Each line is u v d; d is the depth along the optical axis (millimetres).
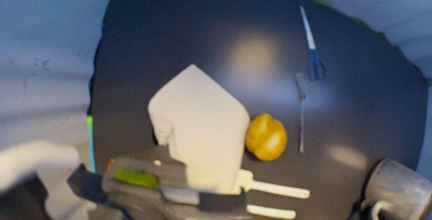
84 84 313
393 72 278
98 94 329
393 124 291
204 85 264
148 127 327
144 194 90
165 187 112
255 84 309
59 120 236
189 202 108
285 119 311
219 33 304
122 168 121
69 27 203
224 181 258
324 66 297
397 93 282
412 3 91
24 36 94
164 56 313
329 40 290
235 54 306
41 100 171
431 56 141
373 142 301
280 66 303
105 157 342
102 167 345
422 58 191
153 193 93
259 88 309
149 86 320
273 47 301
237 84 311
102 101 330
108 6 505
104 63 322
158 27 309
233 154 261
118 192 89
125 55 317
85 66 293
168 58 313
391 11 167
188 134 229
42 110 175
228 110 265
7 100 80
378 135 298
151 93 321
